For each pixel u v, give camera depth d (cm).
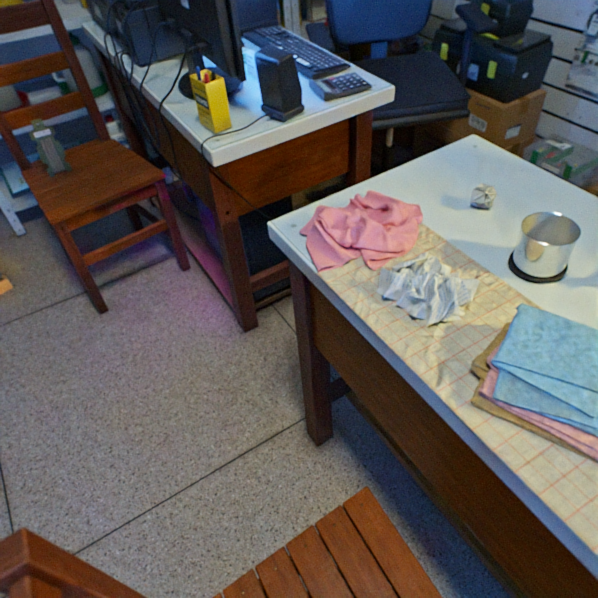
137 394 169.4
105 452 155.4
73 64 180.3
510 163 113.9
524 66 198.7
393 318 83.2
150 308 197.2
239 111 140.6
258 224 166.0
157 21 159.5
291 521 137.3
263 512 139.5
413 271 89.0
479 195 100.5
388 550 88.3
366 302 86.2
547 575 72.3
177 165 165.0
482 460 74.0
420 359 77.1
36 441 159.7
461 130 228.8
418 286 83.0
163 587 128.5
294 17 242.5
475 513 83.1
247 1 171.4
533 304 83.4
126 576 130.9
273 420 159.0
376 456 148.6
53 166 179.2
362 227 95.3
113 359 180.6
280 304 194.3
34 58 174.0
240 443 154.3
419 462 93.9
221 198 144.2
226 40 123.9
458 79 204.4
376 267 91.3
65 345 186.7
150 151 251.8
